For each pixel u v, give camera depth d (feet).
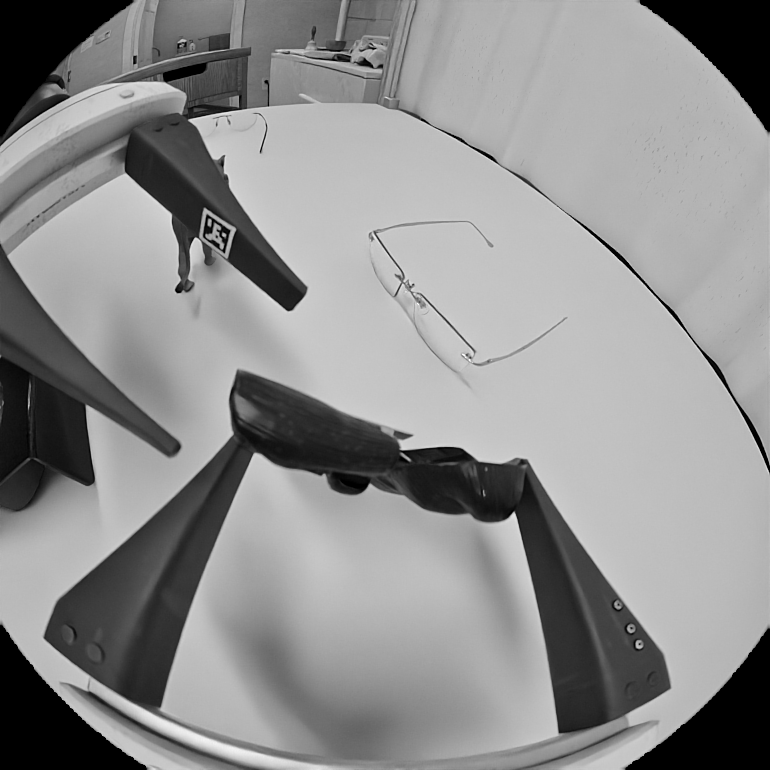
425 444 0.579
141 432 0.196
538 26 0.912
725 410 0.837
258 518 0.459
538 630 0.417
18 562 0.272
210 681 0.301
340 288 0.757
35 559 0.296
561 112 1.151
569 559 0.232
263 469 0.503
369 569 0.448
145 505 0.424
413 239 0.928
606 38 0.677
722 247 0.792
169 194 0.279
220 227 0.293
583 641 0.169
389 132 1.580
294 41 5.375
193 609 0.359
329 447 0.216
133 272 0.686
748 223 0.633
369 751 0.276
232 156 1.138
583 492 0.573
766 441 0.783
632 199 1.082
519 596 0.449
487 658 0.386
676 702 0.270
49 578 0.292
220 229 0.296
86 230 0.762
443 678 0.363
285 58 3.724
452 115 1.716
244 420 0.195
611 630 0.166
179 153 0.257
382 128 1.615
